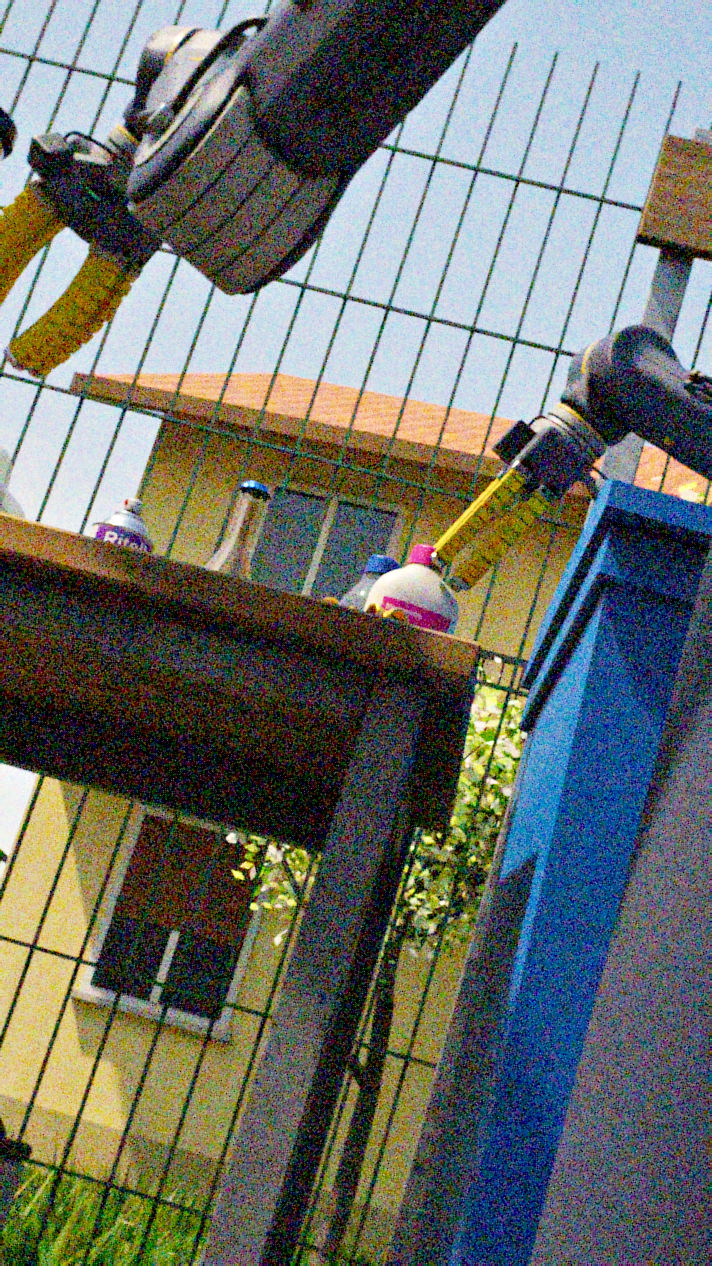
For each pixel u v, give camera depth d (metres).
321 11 1.042
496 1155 1.223
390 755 1.368
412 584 1.696
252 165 1.050
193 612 1.392
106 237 1.395
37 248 1.456
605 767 1.286
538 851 1.347
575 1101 0.933
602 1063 0.918
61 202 1.407
